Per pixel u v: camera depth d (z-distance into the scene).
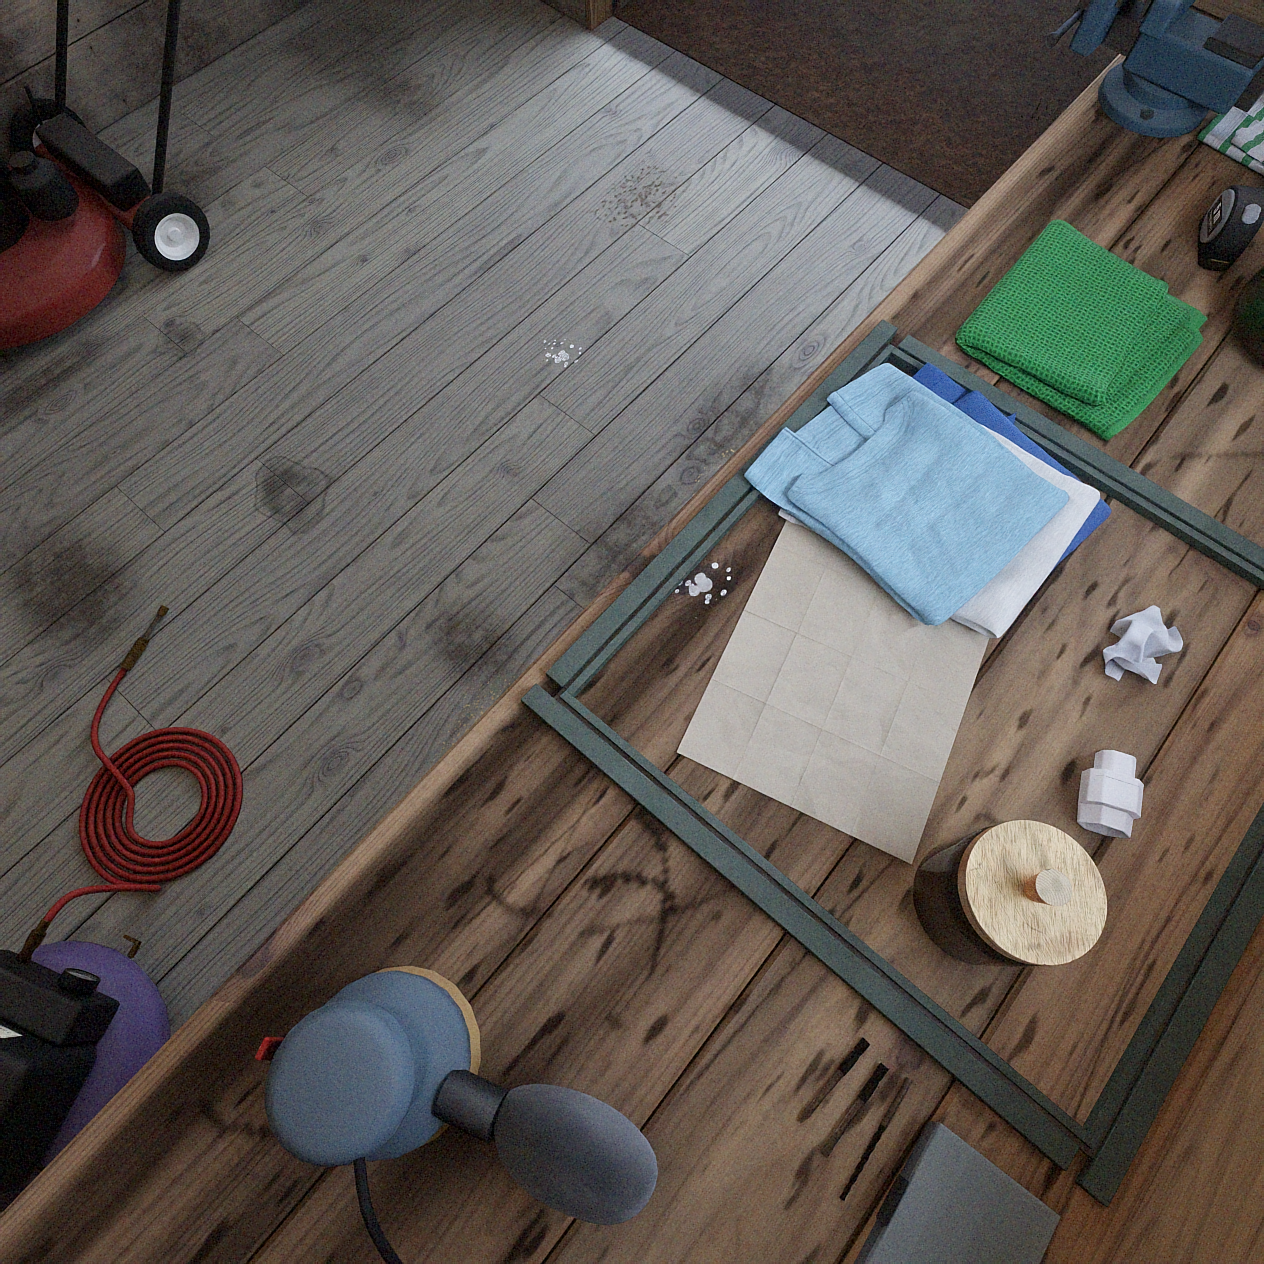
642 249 2.113
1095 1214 0.555
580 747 0.672
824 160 2.238
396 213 2.168
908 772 0.672
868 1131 0.575
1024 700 0.697
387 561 1.763
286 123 2.307
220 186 2.211
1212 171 0.945
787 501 0.760
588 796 0.667
